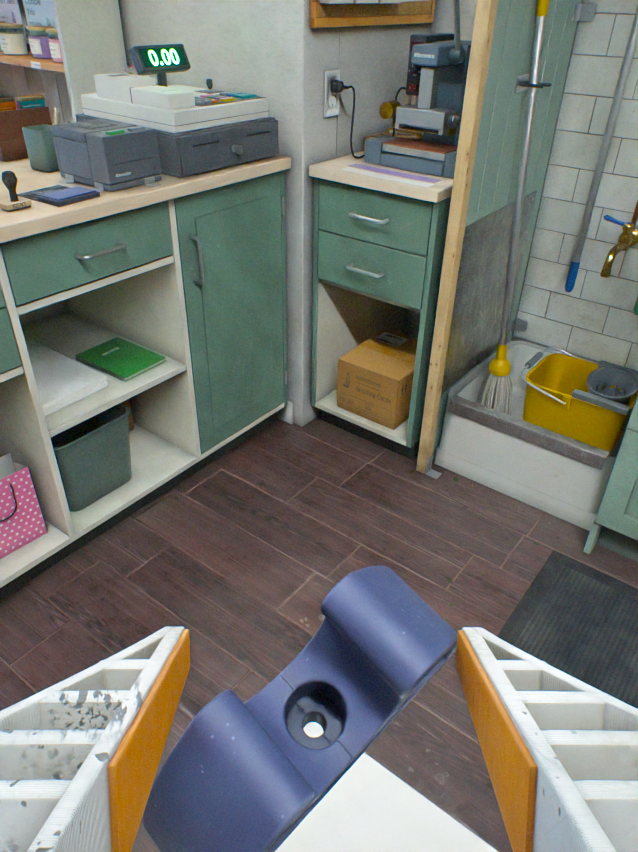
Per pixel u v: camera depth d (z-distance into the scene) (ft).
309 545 6.072
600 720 0.340
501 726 0.331
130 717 0.321
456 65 5.778
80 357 5.979
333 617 0.415
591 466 5.979
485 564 5.930
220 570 5.786
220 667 4.968
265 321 6.681
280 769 0.358
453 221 5.526
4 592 5.459
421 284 5.954
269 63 5.801
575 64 6.256
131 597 5.510
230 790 0.358
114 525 6.222
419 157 5.916
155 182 5.129
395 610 0.414
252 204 5.927
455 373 6.786
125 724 0.314
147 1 6.334
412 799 1.402
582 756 0.301
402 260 5.966
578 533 6.306
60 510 5.455
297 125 5.903
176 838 0.399
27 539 5.518
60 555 5.809
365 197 5.914
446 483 6.891
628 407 6.115
